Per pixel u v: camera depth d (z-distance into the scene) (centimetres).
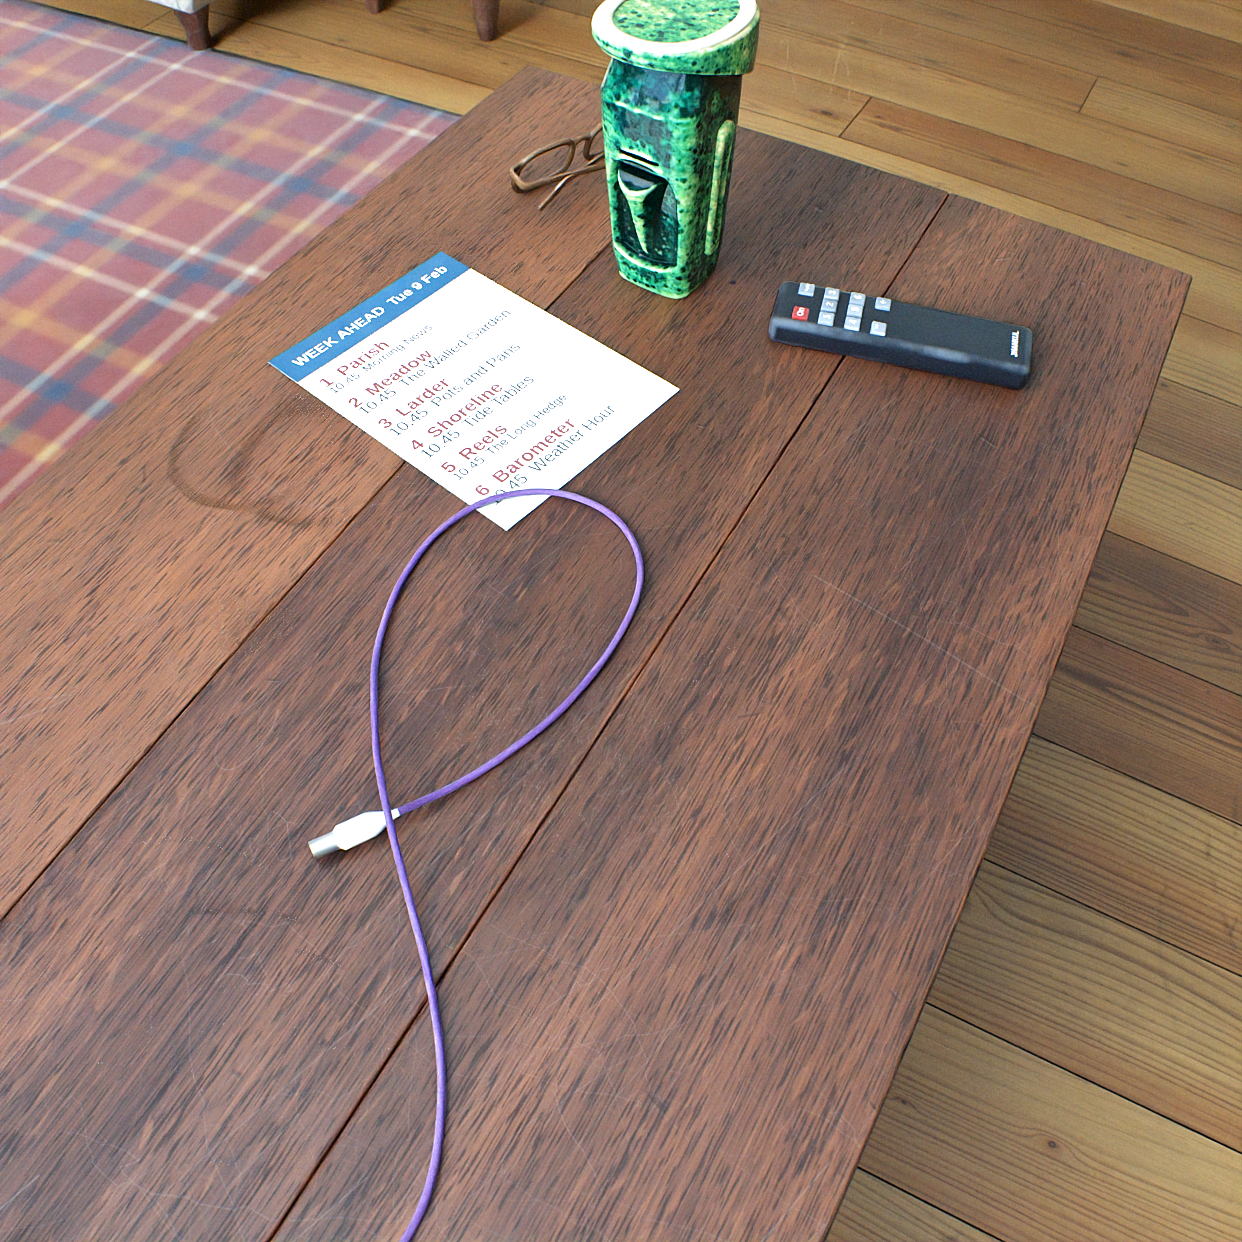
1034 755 104.5
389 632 57.5
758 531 62.1
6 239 147.2
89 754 52.8
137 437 65.3
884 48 183.8
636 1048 45.6
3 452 123.6
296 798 51.9
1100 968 92.4
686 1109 44.2
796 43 183.7
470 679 56.0
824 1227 41.6
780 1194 42.3
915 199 81.5
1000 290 75.4
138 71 174.2
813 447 66.0
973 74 179.7
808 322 69.7
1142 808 101.4
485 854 50.5
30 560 59.7
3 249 145.9
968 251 77.9
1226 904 95.8
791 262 76.4
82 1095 43.6
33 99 169.1
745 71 62.0
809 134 166.5
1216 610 115.1
